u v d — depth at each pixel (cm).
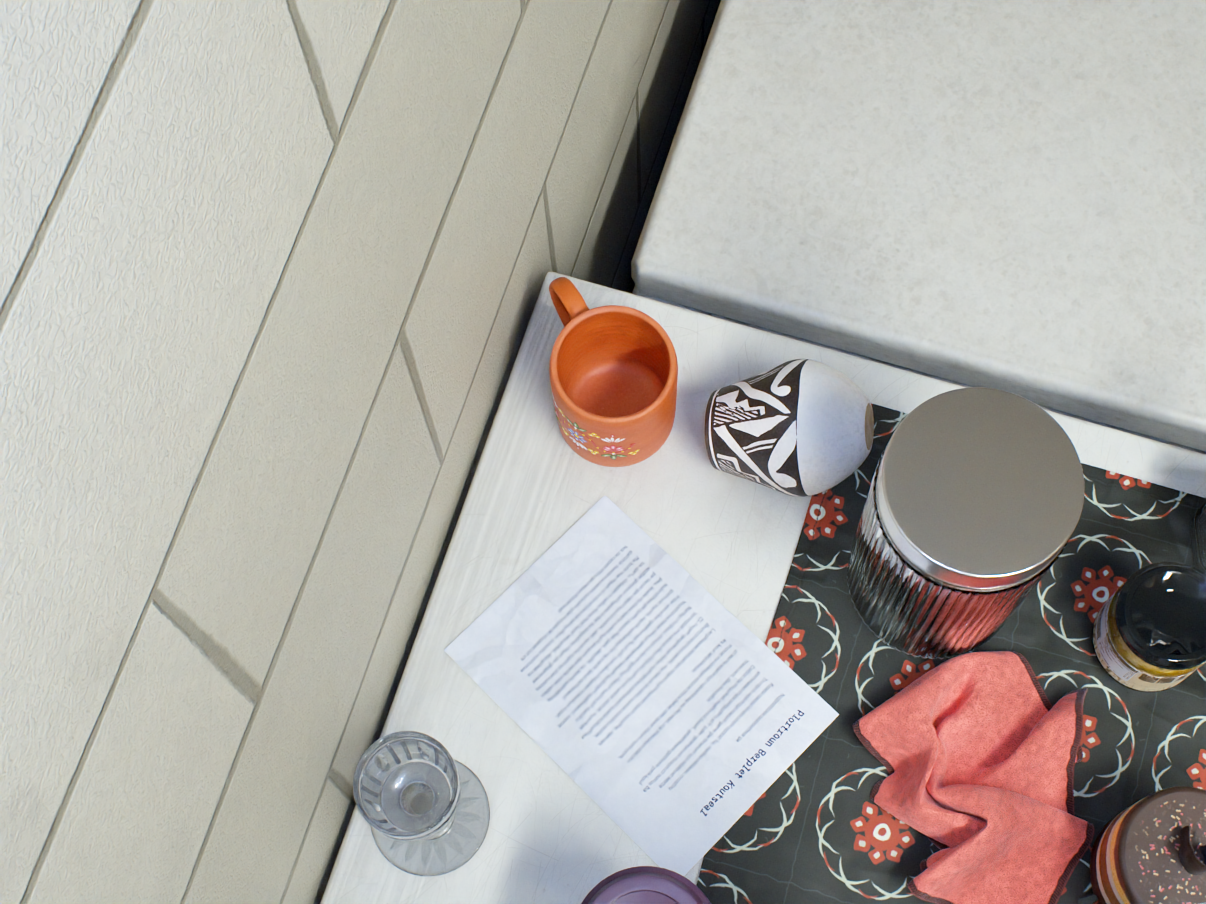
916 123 140.4
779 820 113.9
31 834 64.9
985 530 98.7
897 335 134.9
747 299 136.4
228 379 71.5
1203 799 106.2
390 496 103.5
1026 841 111.5
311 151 73.4
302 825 105.4
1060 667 116.7
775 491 121.3
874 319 135.0
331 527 92.9
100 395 59.8
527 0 101.8
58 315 55.1
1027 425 100.6
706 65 143.0
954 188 138.5
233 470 75.2
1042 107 140.6
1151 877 104.8
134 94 55.9
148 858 78.9
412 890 113.1
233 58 62.7
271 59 66.2
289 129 70.2
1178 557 118.9
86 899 72.5
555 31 111.0
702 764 115.1
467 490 125.0
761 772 114.8
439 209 95.9
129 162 56.9
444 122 92.0
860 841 113.3
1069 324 134.5
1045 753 112.8
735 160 139.7
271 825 98.3
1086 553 119.2
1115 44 142.3
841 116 140.8
